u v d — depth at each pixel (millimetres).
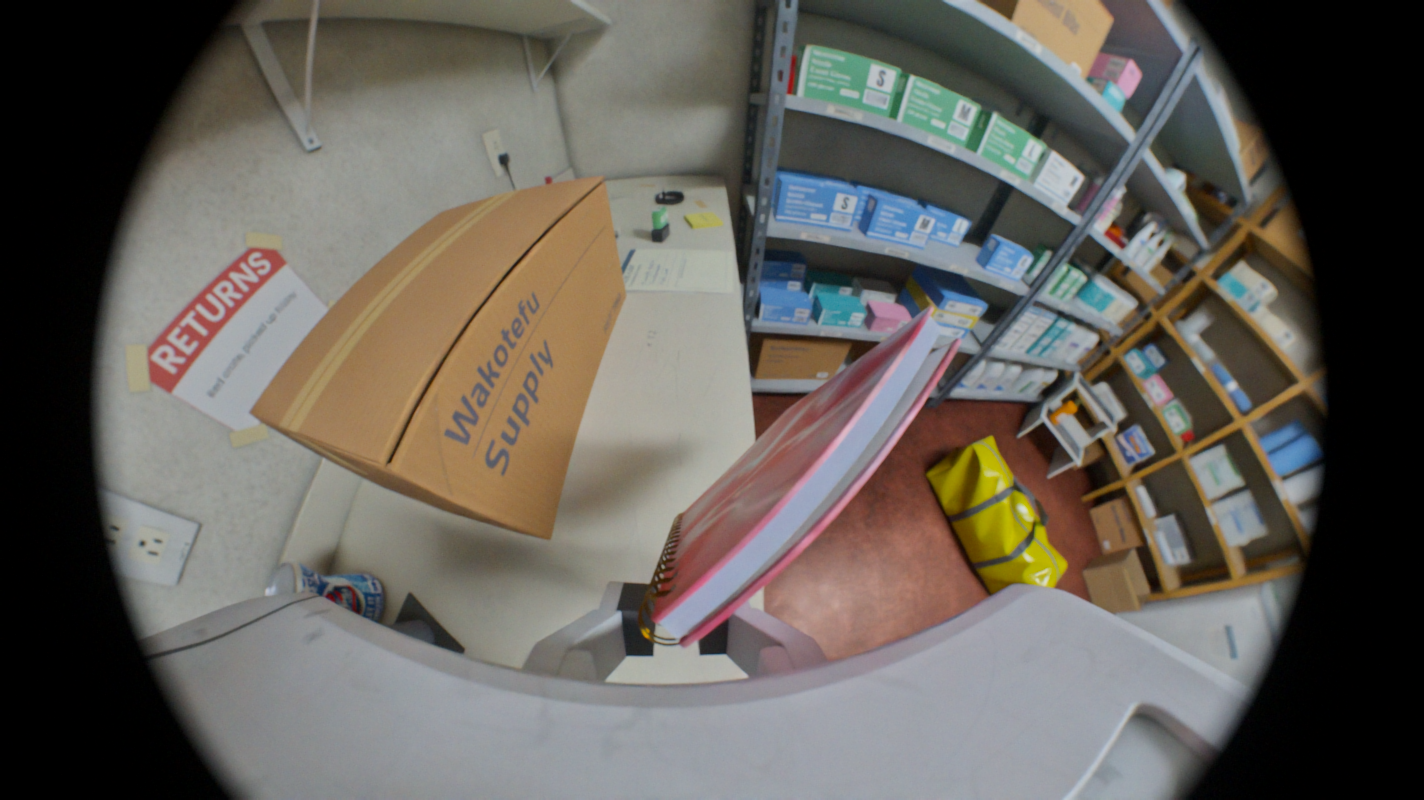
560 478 274
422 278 170
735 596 51
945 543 1021
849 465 58
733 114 721
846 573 989
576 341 296
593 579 233
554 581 228
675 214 662
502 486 181
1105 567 670
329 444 84
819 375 1322
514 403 196
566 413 286
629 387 355
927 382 64
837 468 58
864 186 694
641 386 356
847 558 1022
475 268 168
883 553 1023
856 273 1253
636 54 540
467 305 142
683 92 657
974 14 177
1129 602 483
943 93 356
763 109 701
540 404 234
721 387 358
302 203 127
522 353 201
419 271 178
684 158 859
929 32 317
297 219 128
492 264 169
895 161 784
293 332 155
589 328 326
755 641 59
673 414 335
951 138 440
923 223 653
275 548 116
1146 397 658
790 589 965
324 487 193
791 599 943
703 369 373
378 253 264
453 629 184
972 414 1423
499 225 215
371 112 163
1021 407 1468
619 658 61
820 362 1245
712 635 67
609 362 377
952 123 408
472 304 142
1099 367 969
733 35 498
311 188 131
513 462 196
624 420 329
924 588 922
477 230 216
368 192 215
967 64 396
